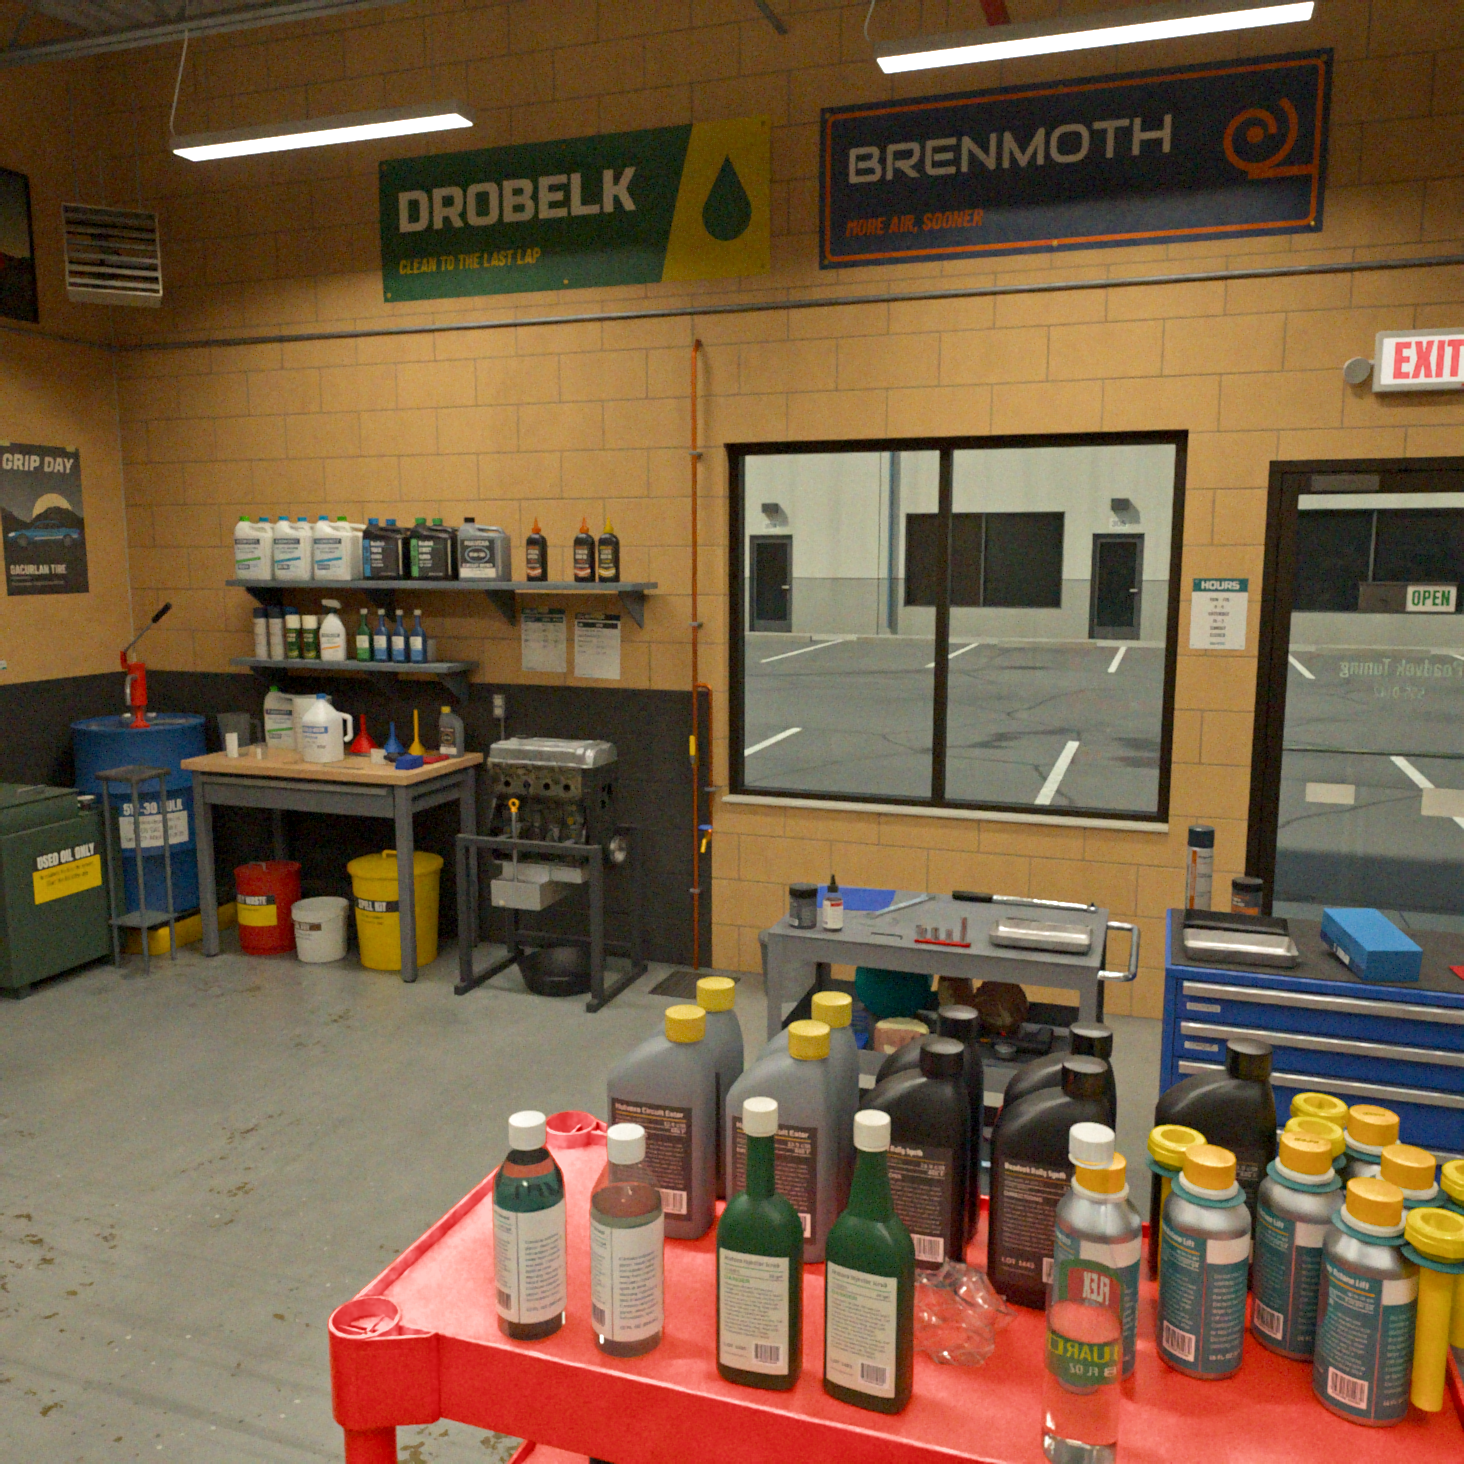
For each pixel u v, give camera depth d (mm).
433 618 5773
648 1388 1014
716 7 4971
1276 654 4616
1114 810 4997
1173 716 4830
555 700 5622
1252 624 4628
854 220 4897
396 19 5431
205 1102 4200
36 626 5827
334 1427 2643
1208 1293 1024
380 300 5641
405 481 5724
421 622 5797
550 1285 1084
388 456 5736
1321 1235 1042
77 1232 3400
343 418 5787
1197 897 3221
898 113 4793
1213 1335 1028
